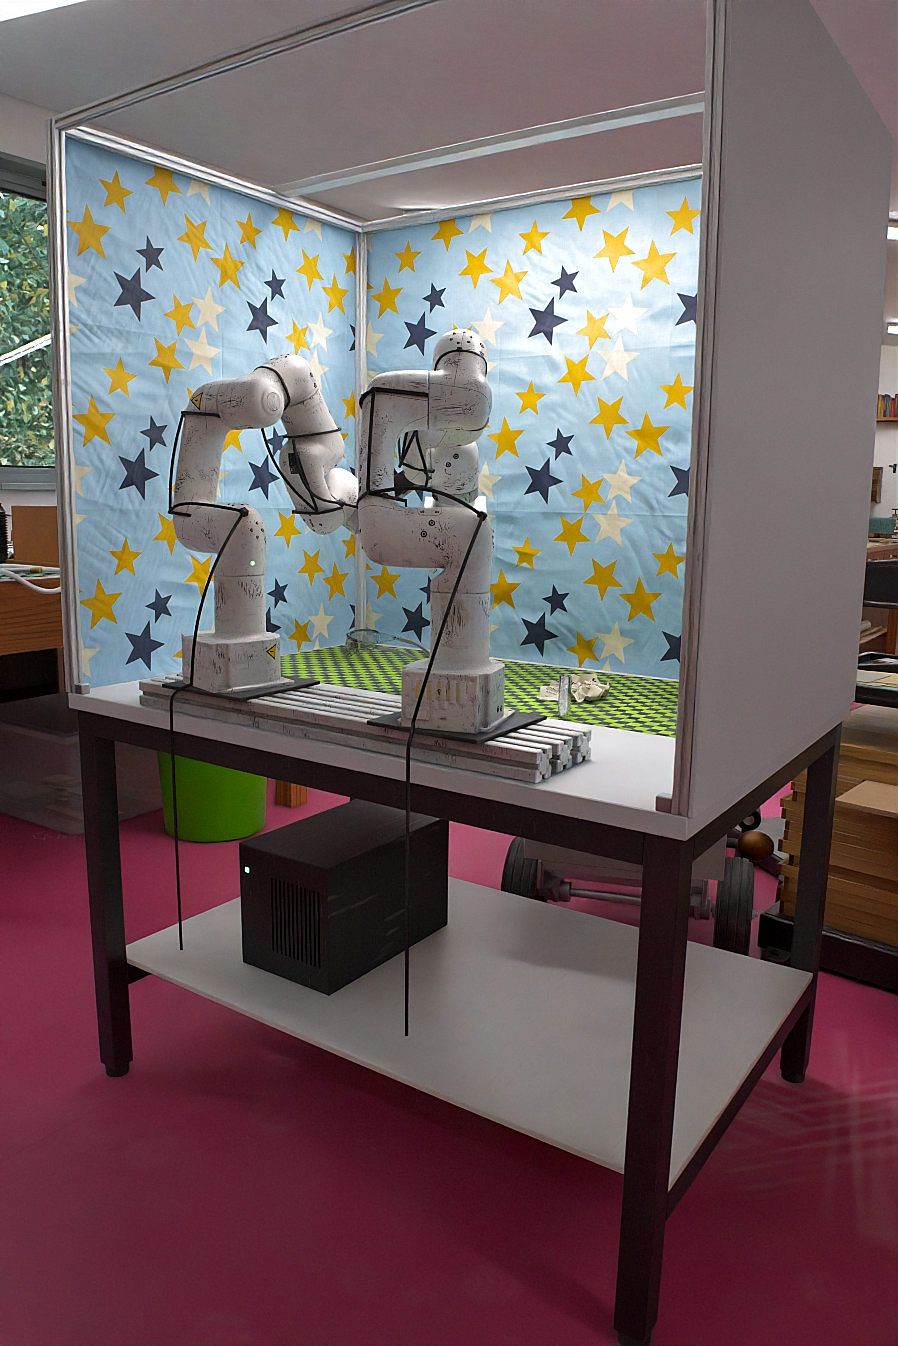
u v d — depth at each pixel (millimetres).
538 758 1191
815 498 1355
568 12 2747
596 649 2000
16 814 3307
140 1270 1344
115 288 1683
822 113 1213
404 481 1666
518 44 3051
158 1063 1863
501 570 2102
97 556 1718
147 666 1837
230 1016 2045
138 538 1787
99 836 1722
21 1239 1391
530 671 1970
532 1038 1552
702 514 1018
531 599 2070
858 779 2183
